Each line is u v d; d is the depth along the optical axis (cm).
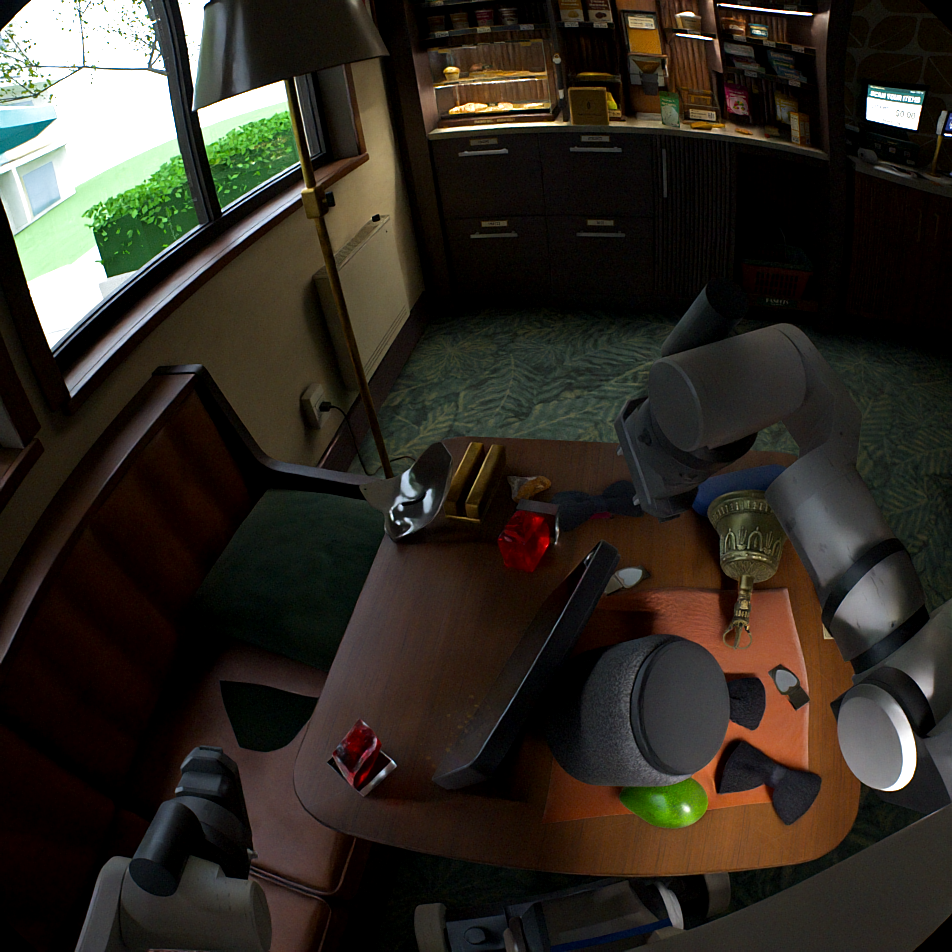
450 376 243.5
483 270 266.4
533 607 69.4
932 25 157.7
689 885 77.7
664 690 43.8
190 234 134.4
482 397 229.6
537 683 45.3
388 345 218.0
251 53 73.2
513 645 65.9
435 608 71.1
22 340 74.7
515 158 226.3
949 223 175.9
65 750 67.3
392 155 226.0
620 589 69.3
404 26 186.5
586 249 248.3
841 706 26.3
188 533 105.2
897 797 21.0
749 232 265.8
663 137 204.5
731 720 53.1
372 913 84.1
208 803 38.7
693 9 186.3
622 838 47.0
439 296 276.7
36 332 77.8
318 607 95.3
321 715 61.5
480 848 48.3
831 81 154.9
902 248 196.5
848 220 206.0
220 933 24.7
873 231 197.9
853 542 29.7
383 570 76.5
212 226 139.7
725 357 36.3
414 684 63.5
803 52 158.3
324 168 187.6
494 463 83.8
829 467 31.9
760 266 232.0
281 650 95.2
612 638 64.6
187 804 37.4
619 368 233.5
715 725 45.1
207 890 26.9
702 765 42.9
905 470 170.0
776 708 54.0
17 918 51.3
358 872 75.9
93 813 67.3
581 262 253.1
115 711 80.6
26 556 75.7
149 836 27.3
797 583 65.6
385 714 61.0
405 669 65.1
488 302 283.9
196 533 107.0
